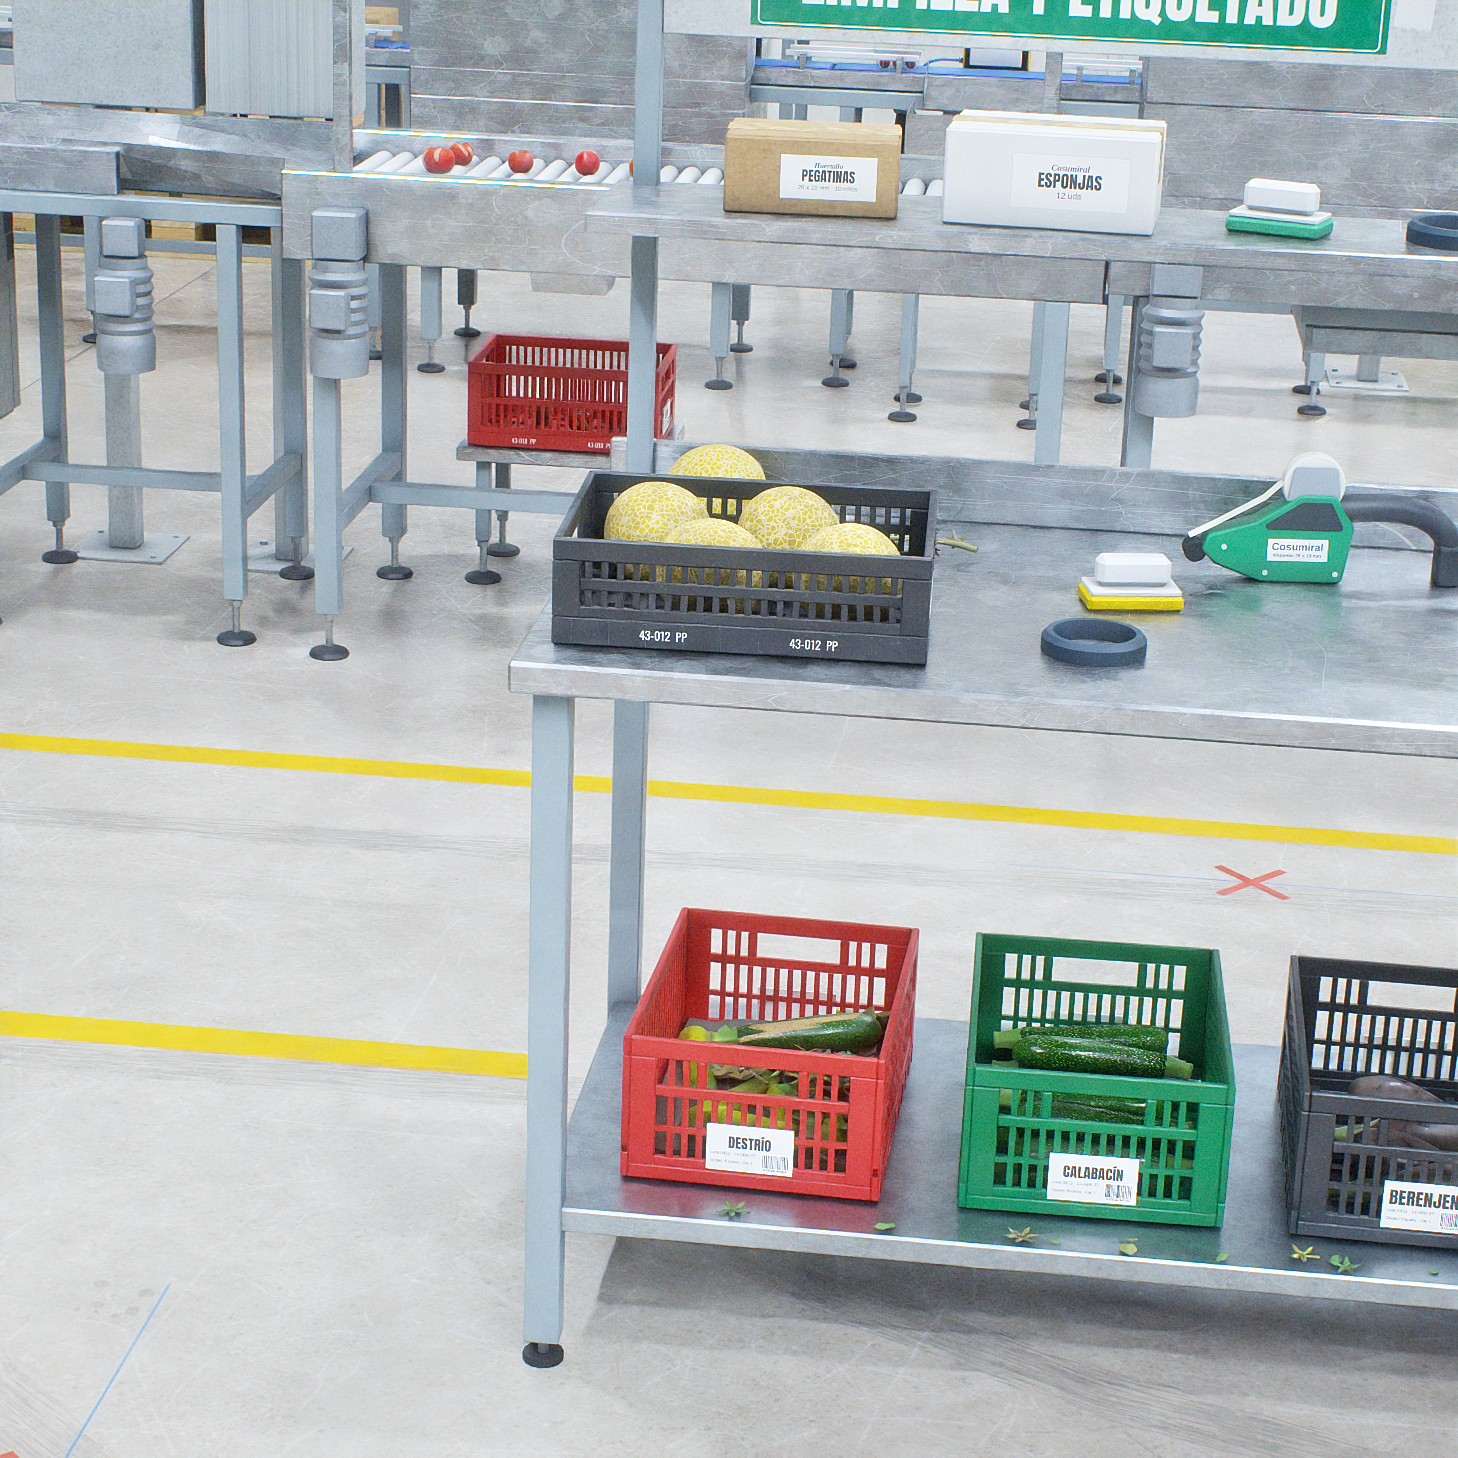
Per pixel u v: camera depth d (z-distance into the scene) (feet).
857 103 27.069
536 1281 11.525
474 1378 11.547
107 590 21.064
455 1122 13.566
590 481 11.441
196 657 19.725
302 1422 11.220
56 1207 12.704
